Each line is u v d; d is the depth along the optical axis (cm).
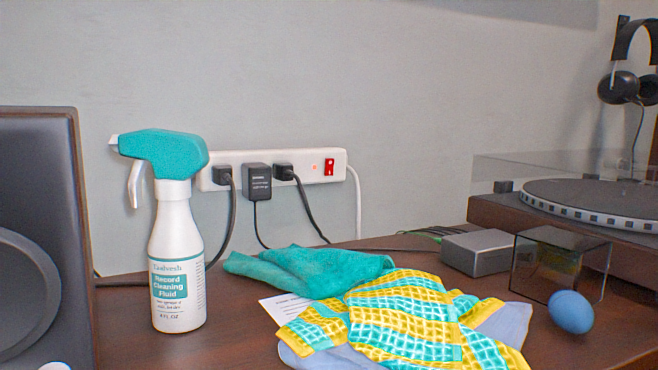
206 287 52.1
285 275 52.2
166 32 55.9
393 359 35.1
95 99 53.8
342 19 66.6
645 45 103.6
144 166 40.7
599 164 104.8
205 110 60.1
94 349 33.2
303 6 63.4
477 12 78.4
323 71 67.0
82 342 31.9
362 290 44.8
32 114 28.3
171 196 39.5
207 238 63.9
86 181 55.1
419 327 38.9
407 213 80.4
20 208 28.3
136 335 41.4
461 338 38.9
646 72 106.0
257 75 62.4
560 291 44.7
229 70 60.4
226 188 60.3
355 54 68.9
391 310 39.3
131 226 58.7
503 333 41.6
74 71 52.2
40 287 29.7
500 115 86.3
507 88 85.6
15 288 29.4
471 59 79.9
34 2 49.1
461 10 76.6
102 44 52.9
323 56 66.4
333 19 66.0
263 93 63.3
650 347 41.6
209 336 41.5
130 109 55.8
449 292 48.0
